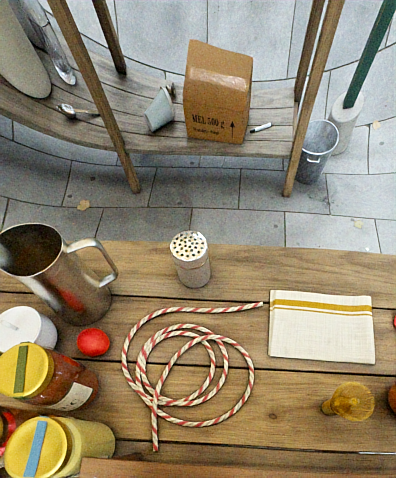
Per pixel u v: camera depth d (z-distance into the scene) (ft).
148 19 6.778
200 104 4.371
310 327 1.717
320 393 1.610
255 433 1.543
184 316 1.767
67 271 1.350
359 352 1.654
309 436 1.537
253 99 5.038
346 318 1.734
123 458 1.258
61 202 5.553
